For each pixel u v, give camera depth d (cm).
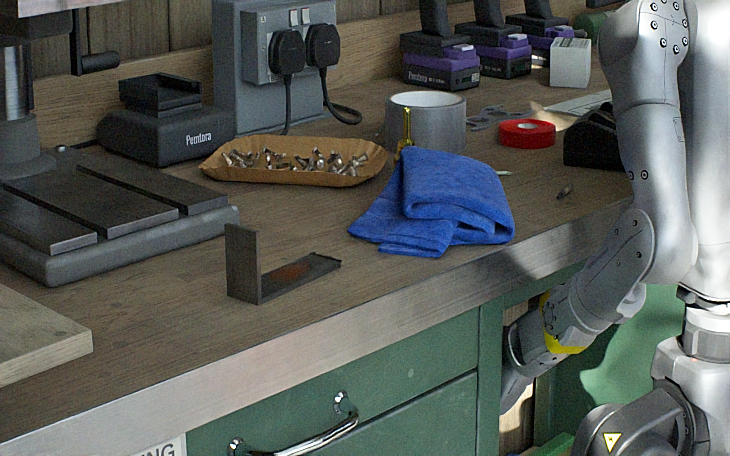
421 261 116.4
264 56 158.0
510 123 160.4
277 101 166.4
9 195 125.0
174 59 169.2
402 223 121.4
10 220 116.9
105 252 113.2
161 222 118.6
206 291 109.4
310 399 108.2
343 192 138.2
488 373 127.1
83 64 140.6
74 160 142.2
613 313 115.4
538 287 131.8
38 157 136.0
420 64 192.0
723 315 128.5
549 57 206.7
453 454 125.3
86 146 159.2
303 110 170.2
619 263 112.7
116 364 94.4
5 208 120.7
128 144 151.7
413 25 203.4
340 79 193.4
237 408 97.5
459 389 124.0
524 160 150.7
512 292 128.4
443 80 188.8
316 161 148.1
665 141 111.1
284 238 123.2
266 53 158.2
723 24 114.5
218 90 163.7
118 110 155.3
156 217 118.1
